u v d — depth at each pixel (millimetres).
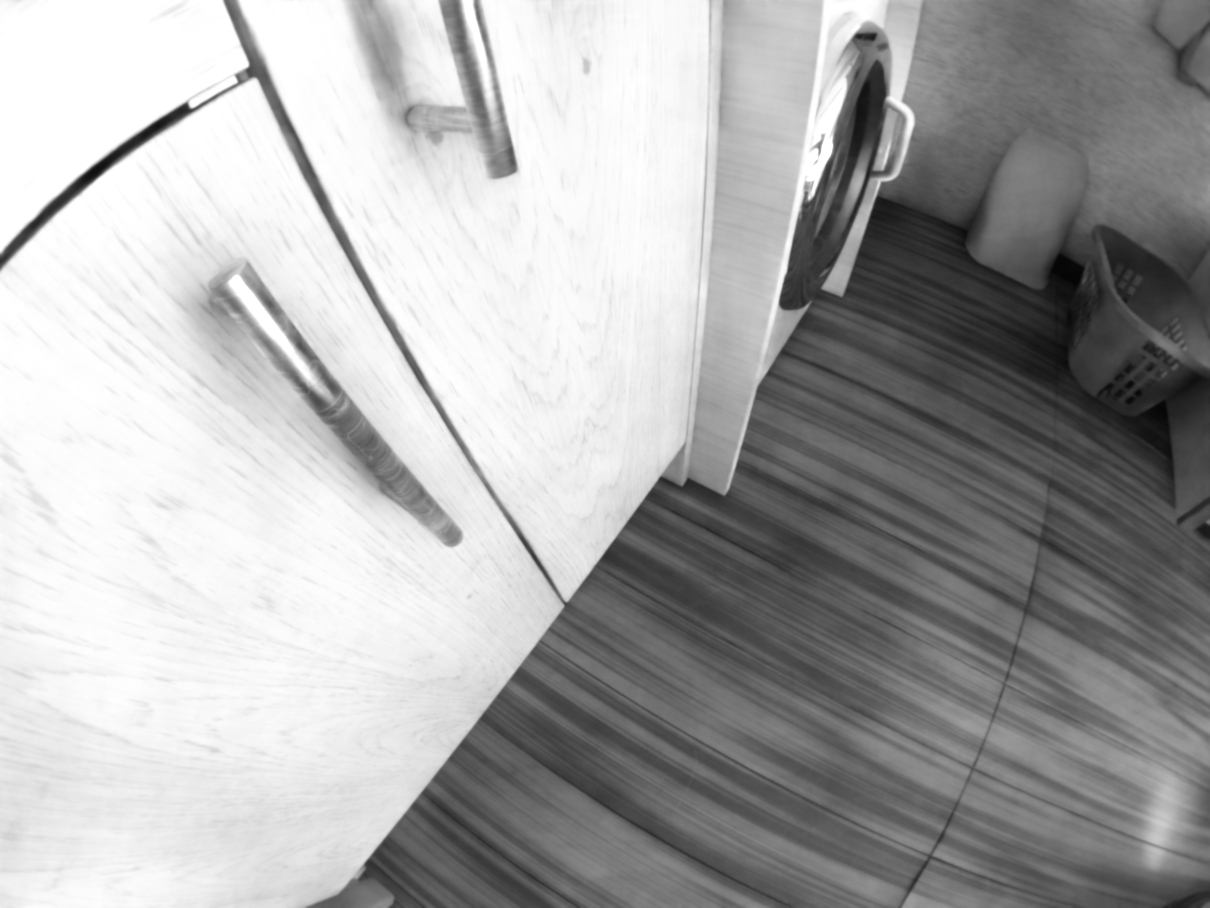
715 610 721
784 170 332
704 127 311
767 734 618
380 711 327
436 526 213
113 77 59
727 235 416
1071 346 911
